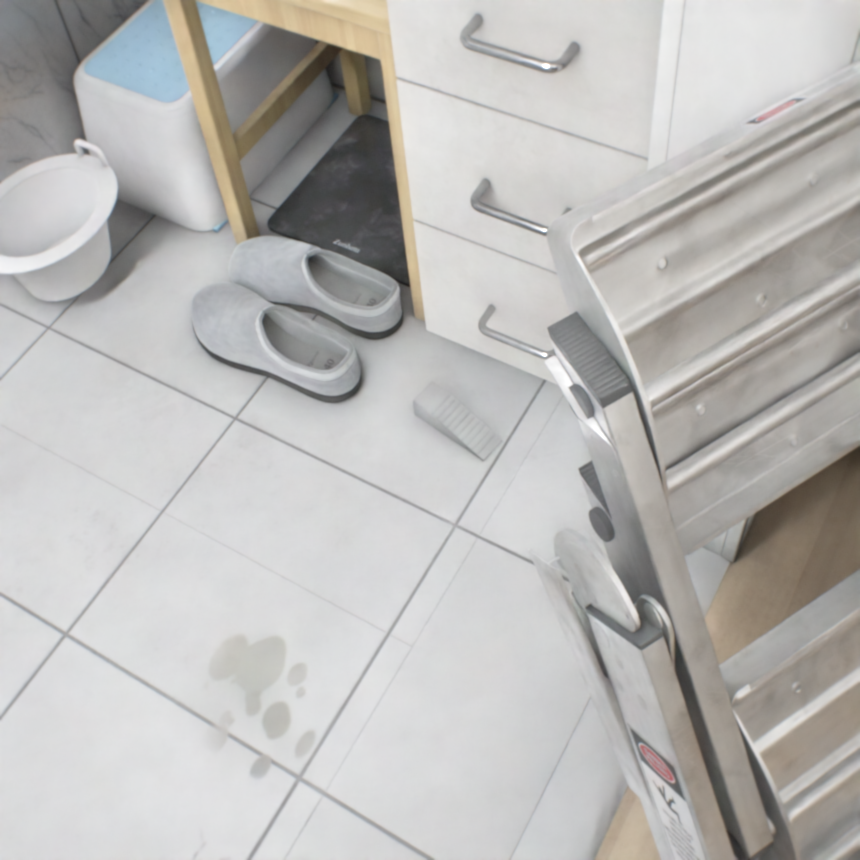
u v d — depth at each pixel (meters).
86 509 1.339
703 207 0.666
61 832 1.116
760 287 0.702
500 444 1.345
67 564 1.297
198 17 1.297
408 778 1.120
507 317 1.261
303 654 1.207
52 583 1.284
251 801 1.119
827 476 1.283
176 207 1.583
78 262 1.433
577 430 1.348
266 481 1.342
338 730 1.155
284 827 1.101
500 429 1.358
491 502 1.299
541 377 1.311
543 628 1.202
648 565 0.652
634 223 0.649
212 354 1.452
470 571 1.249
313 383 1.378
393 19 1.020
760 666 0.725
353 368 1.381
